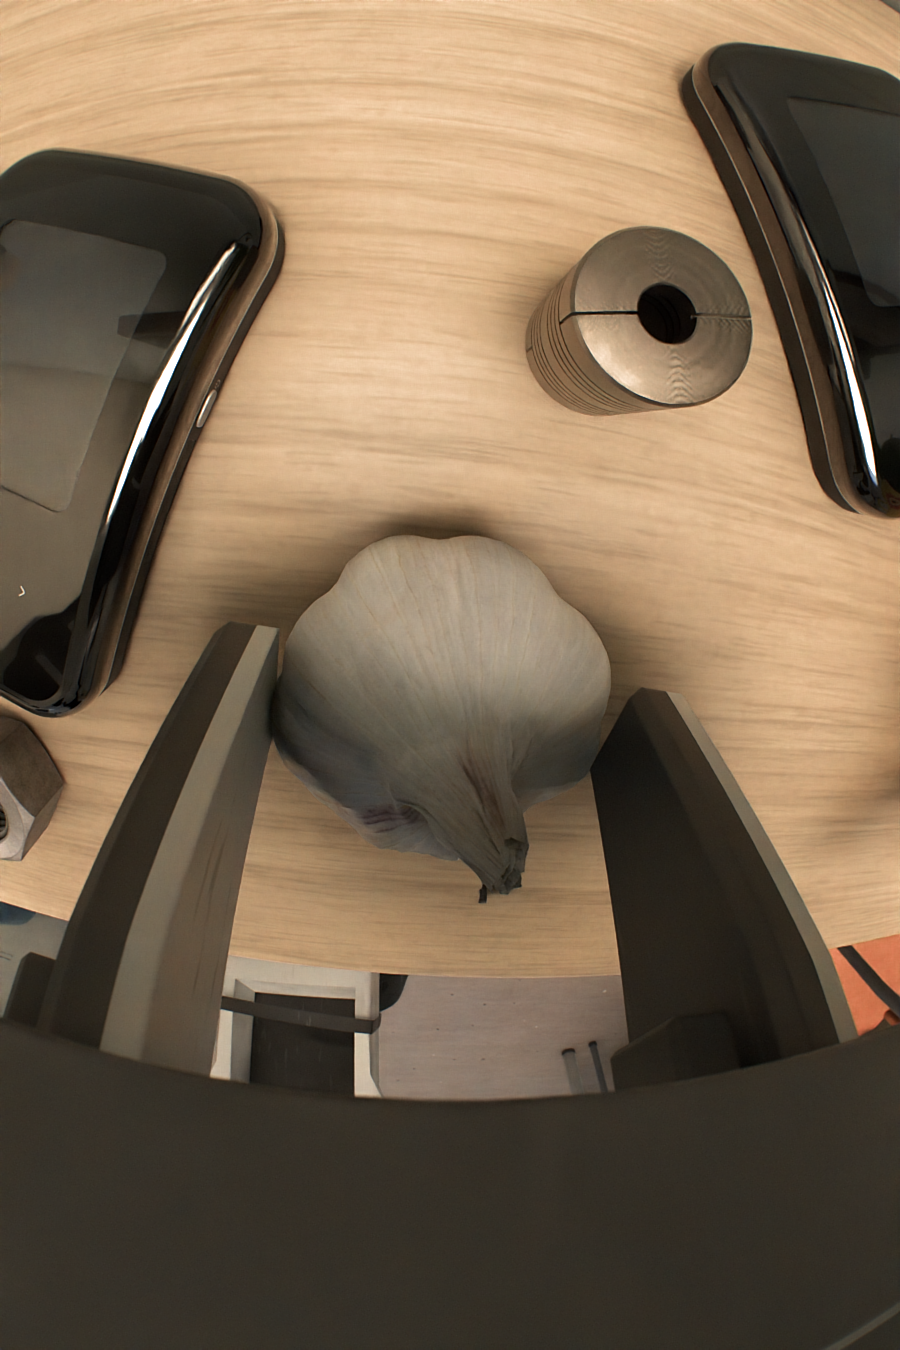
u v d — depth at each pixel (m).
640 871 0.074
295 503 0.096
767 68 0.050
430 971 0.144
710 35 0.056
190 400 0.078
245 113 0.065
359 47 0.060
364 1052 0.321
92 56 0.050
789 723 0.120
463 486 0.097
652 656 0.111
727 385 0.062
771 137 0.058
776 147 0.058
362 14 0.055
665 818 0.070
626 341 0.060
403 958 0.141
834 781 0.128
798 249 0.068
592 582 0.105
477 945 0.140
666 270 0.056
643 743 0.080
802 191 0.062
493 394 0.091
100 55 0.051
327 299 0.082
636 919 0.072
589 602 0.106
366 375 0.088
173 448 0.081
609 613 0.107
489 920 0.137
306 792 0.119
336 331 0.085
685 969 0.058
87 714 0.109
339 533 0.099
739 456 0.096
